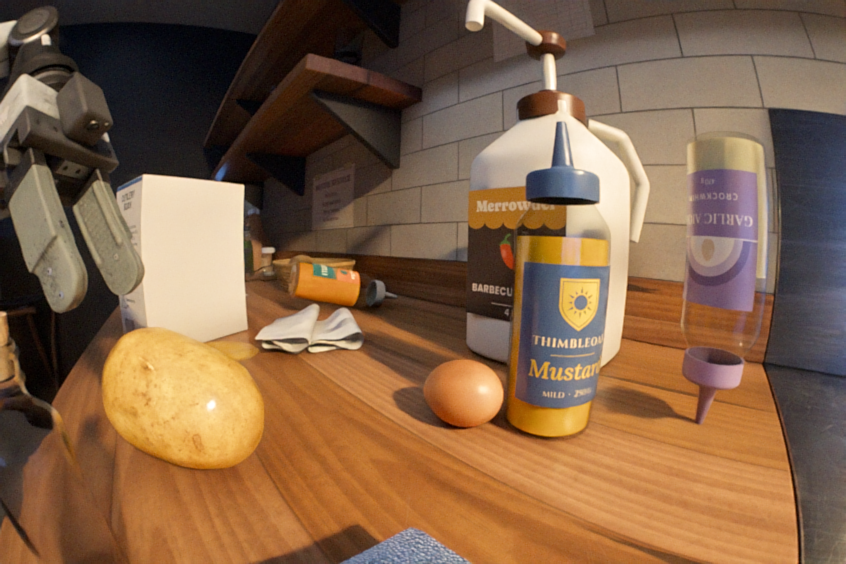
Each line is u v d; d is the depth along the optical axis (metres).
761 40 0.203
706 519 0.099
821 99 0.166
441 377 0.202
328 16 0.686
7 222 0.822
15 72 0.057
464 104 0.568
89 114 0.099
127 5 0.956
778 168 0.233
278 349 0.346
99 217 0.136
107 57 1.100
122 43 1.143
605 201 0.265
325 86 0.545
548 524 0.120
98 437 0.131
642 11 0.311
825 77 0.150
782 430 0.147
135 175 1.476
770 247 0.259
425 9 0.609
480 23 0.231
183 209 0.304
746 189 0.134
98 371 0.218
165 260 0.289
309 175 1.059
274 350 0.342
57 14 0.068
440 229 0.642
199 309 0.337
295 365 0.304
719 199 0.147
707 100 0.286
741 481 0.114
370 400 0.243
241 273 0.400
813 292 0.216
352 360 0.327
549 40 0.298
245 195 1.405
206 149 1.786
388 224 0.758
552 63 0.317
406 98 0.626
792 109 0.200
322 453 0.172
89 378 0.200
